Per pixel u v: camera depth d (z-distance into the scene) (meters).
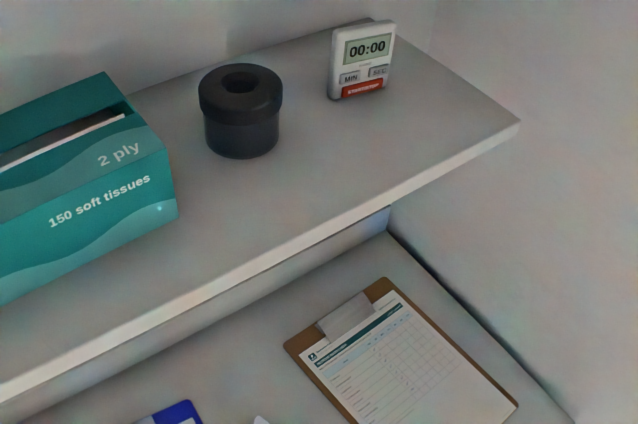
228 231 0.386
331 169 0.436
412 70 0.547
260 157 0.441
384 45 0.475
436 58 0.740
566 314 0.716
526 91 0.629
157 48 0.486
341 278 0.929
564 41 0.548
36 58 0.413
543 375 0.808
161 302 0.341
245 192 0.413
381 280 0.926
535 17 0.567
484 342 0.849
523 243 0.742
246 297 0.861
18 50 0.396
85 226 0.337
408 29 0.691
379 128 0.476
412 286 0.924
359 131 0.471
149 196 0.359
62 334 0.318
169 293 0.346
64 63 0.434
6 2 0.361
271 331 0.851
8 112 0.363
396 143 0.463
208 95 0.405
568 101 0.580
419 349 0.834
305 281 0.922
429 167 0.444
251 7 0.520
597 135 0.563
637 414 0.645
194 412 0.743
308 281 0.922
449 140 0.470
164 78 0.515
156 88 0.504
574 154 0.604
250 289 0.852
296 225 0.393
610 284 0.625
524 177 0.692
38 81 0.428
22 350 0.307
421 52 0.575
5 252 0.303
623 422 0.675
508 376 0.805
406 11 0.664
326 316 0.852
